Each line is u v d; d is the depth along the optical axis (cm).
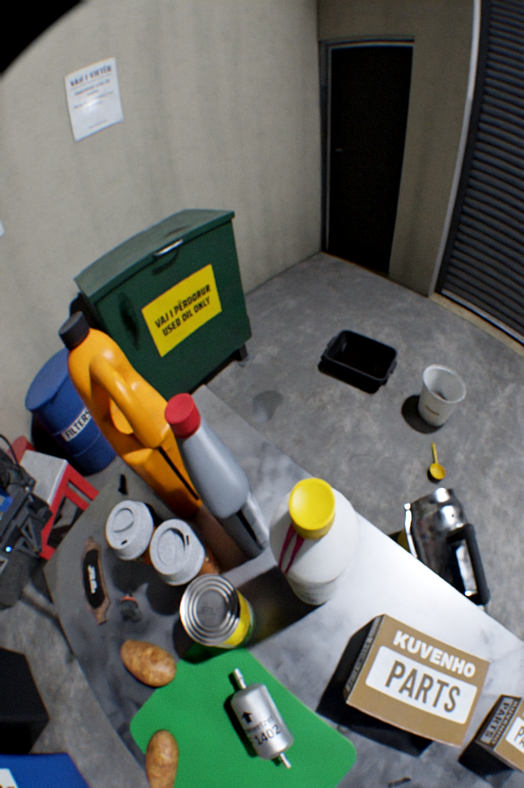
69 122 38.9
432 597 37.6
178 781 22.2
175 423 24.2
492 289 187.4
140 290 93.9
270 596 38.1
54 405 91.1
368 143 159.3
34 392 86.9
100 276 83.9
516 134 89.4
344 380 165.4
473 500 126.9
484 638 33.7
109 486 46.1
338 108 145.1
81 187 70.7
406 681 26.5
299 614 36.9
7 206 38.5
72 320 24.4
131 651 28.1
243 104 106.7
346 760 26.0
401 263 214.2
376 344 170.6
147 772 19.2
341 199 214.4
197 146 108.7
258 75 94.7
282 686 31.5
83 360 25.8
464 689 25.2
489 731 24.6
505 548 113.8
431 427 148.7
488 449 141.8
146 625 34.4
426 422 150.1
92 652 30.5
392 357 168.3
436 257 189.2
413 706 24.9
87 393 26.7
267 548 41.7
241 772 24.5
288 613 36.9
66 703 68.1
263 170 156.9
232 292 138.7
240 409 154.4
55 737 55.0
